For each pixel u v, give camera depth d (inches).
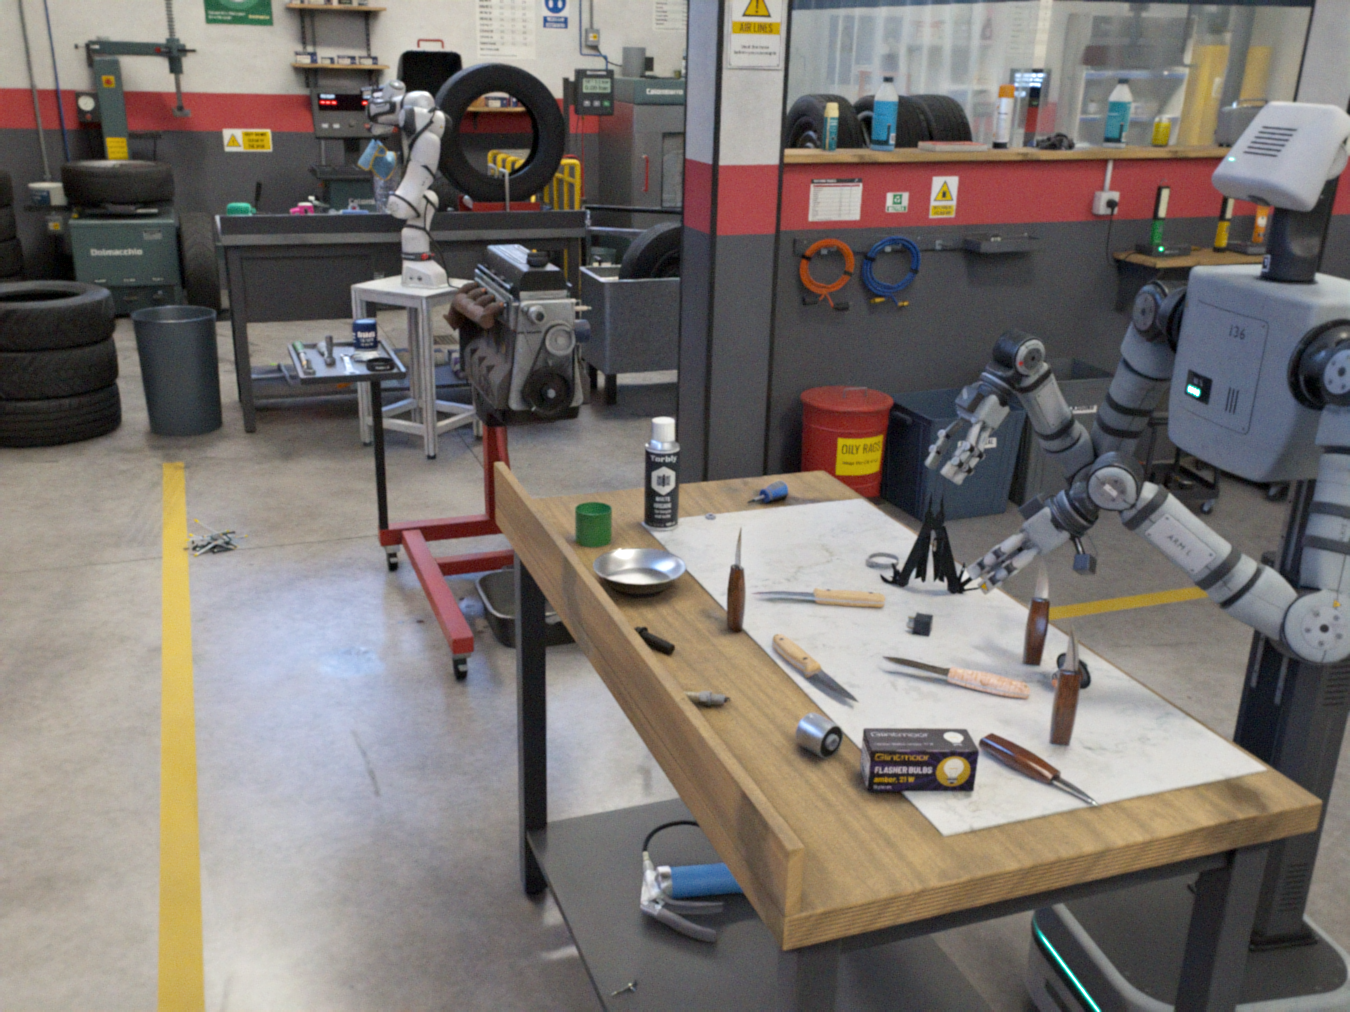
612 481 206.15
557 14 357.69
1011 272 200.37
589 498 97.11
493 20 352.36
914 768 59.03
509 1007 93.58
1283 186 67.80
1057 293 204.67
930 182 190.26
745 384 187.08
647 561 83.16
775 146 176.59
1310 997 82.04
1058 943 89.44
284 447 218.96
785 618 77.19
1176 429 78.59
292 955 98.39
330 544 177.66
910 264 193.65
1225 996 63.65
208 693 136.86
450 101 227.52
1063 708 62.93
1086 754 63.11
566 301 137.90
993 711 66.95
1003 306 201.93
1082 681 68.98
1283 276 72.00
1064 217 200.41
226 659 144.35
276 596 160.80
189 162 337.88
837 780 60.47
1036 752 63.15
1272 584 65.60
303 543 177.78
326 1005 93.45
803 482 101.92
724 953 89.55
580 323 152.77
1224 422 73.77
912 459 190.95
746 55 170.67
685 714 59.77
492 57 355.41
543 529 82.35
